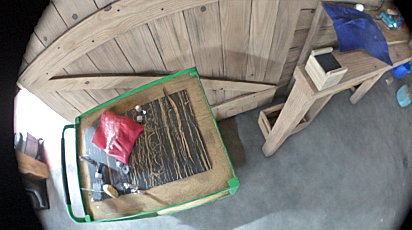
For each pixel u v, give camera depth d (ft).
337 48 3.256
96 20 1.334
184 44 2.232
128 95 2.021
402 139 4.096
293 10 2.198
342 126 4.463
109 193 1.479
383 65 1.772
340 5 2.188
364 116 4.531
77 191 4.034
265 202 3.887
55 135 4.786
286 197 3.893
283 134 2.820
